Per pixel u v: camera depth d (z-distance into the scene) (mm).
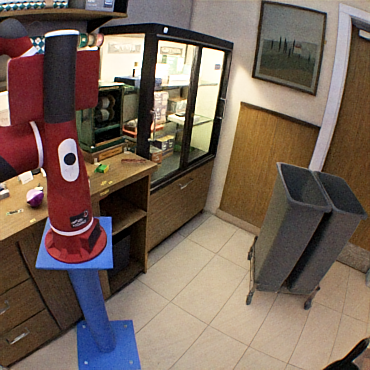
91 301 835
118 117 1285
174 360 1156
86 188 649
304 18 1302
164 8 1558
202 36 1346
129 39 1426
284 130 1758
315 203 1346
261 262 1485
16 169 511
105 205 1464
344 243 1216
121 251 1536
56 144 532
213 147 2126
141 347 1212
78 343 1139
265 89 1738
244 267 1887
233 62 1802
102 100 1160
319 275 1375
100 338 1015
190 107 1578
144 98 1218
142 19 1459
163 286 1661
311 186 1462
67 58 449
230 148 2114
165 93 1662
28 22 840
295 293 1506
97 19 1080
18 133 502
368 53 1213
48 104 486
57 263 637
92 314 882
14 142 490
